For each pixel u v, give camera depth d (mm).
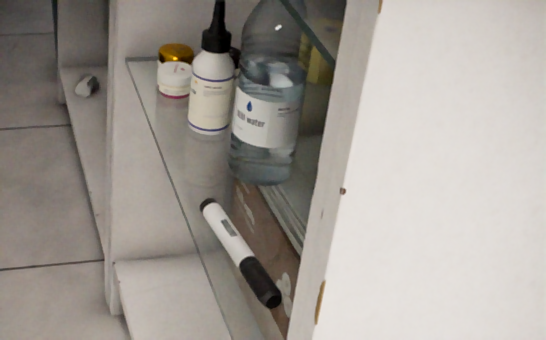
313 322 463
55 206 1445
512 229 464
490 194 442
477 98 401
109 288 1248
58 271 1320
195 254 1235
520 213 458
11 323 1221
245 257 730
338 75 405
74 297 1281
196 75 870
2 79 1754
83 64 1668
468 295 485
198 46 1042
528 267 487
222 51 857
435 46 376
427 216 438
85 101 1565
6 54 1841
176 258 1223
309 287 464
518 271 486
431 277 467
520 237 470
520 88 406
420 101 392
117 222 1163
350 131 396
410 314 480
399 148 405
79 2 1588
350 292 454
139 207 1160
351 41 387
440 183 427
